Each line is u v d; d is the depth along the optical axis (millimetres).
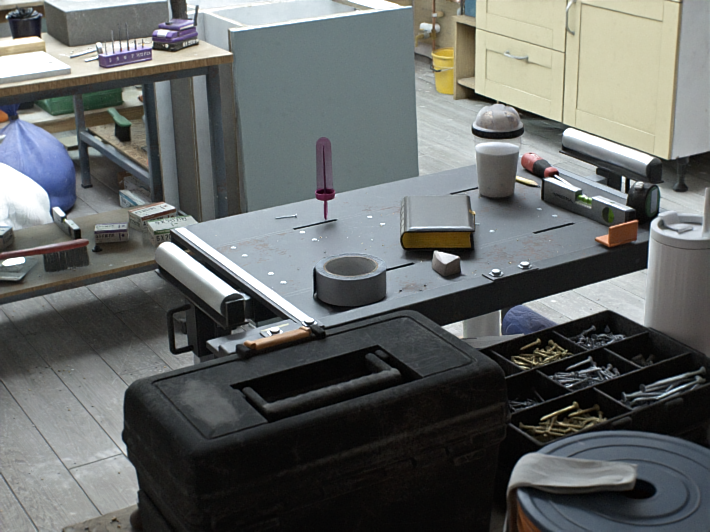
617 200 2374
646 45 4632
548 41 5101
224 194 3569
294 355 1350
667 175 4970
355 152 3743
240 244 2203
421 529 1337
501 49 5381
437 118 5800
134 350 3613
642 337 1622
